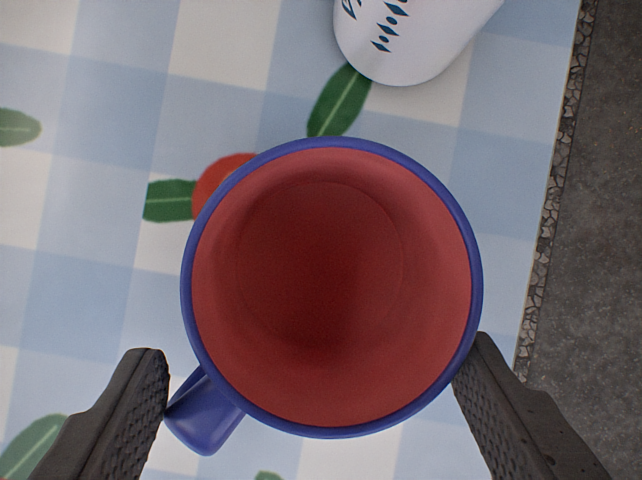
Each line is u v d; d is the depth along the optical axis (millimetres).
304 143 135
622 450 992
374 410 145
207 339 144
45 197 234
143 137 234
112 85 234
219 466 237
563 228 983
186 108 234
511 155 237
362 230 233
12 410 236
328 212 233
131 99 234
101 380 236
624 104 981
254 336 202
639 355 989
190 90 234
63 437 117
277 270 233
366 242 234
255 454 237
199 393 149
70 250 235
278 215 233
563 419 116
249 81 235
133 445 129
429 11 151
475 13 154
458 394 153
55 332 235
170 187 235
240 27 234
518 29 236
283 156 139
